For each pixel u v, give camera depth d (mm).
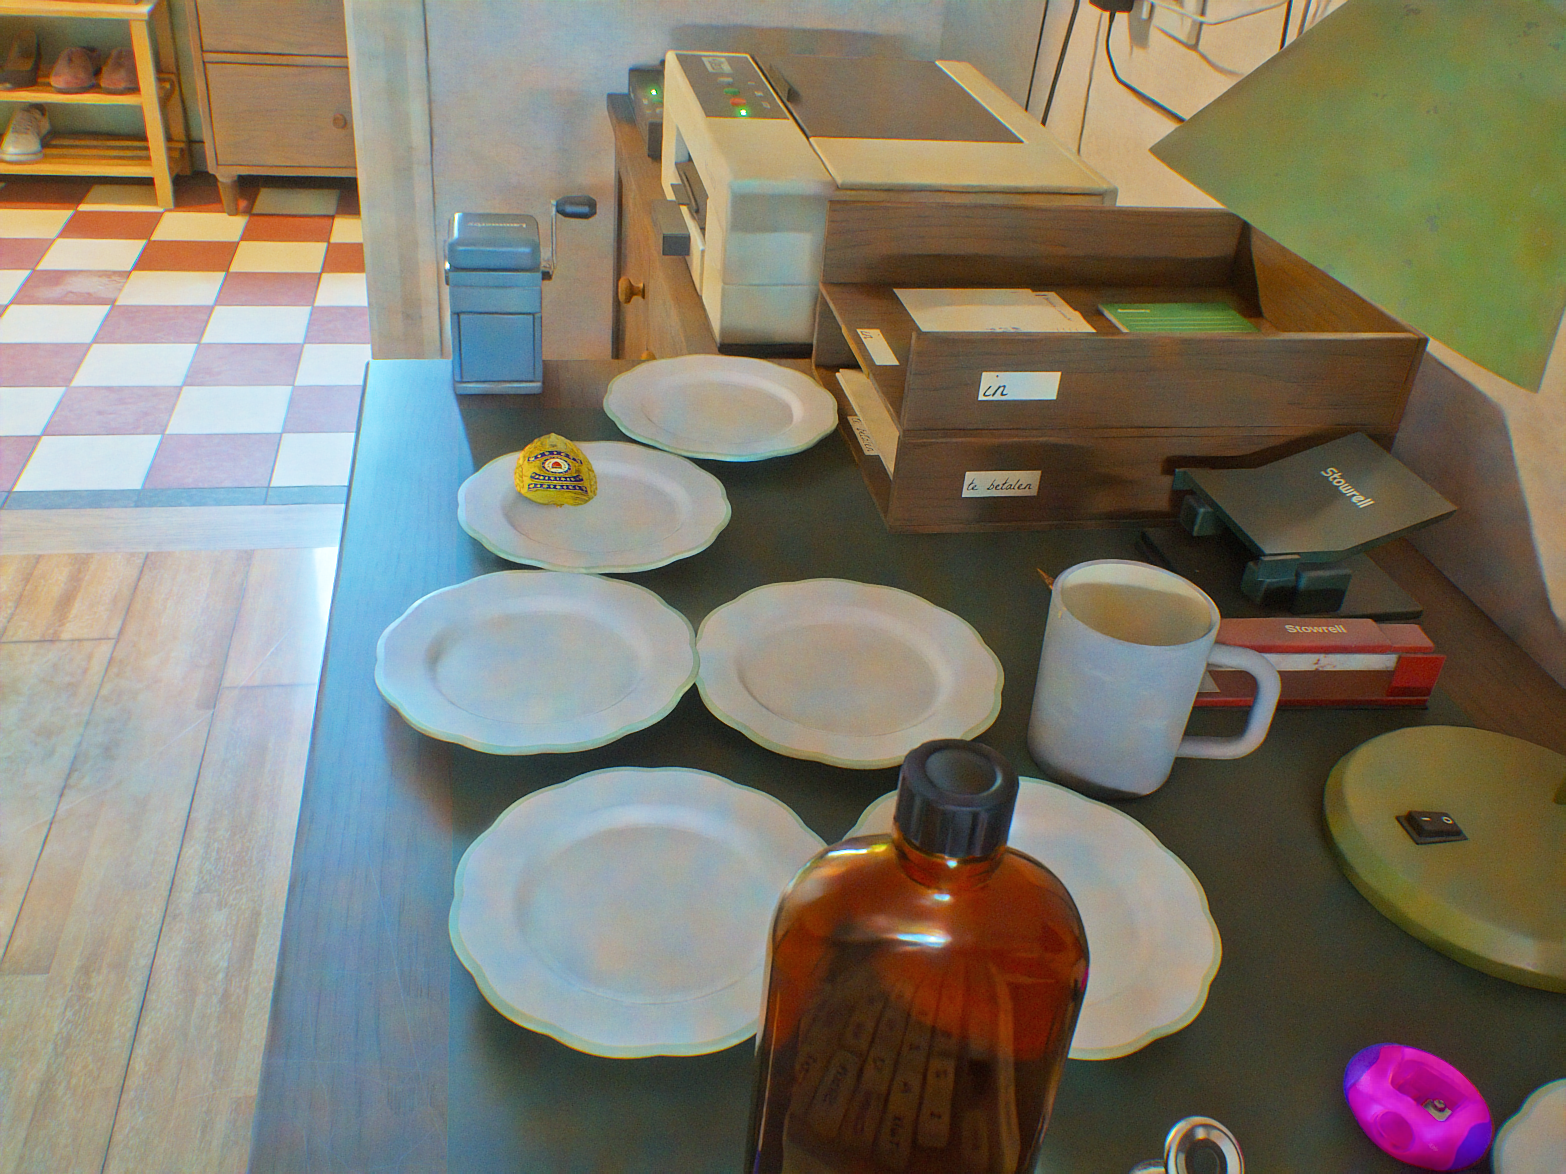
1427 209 426
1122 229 1098
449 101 1919
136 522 2266
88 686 1910
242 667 1971
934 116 1334
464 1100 534
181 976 1513
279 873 1649
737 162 1160
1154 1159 535
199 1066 1420
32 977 1496
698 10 1912
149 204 3505
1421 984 620
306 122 3371
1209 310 1083
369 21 1838
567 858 636
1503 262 432
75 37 3538
